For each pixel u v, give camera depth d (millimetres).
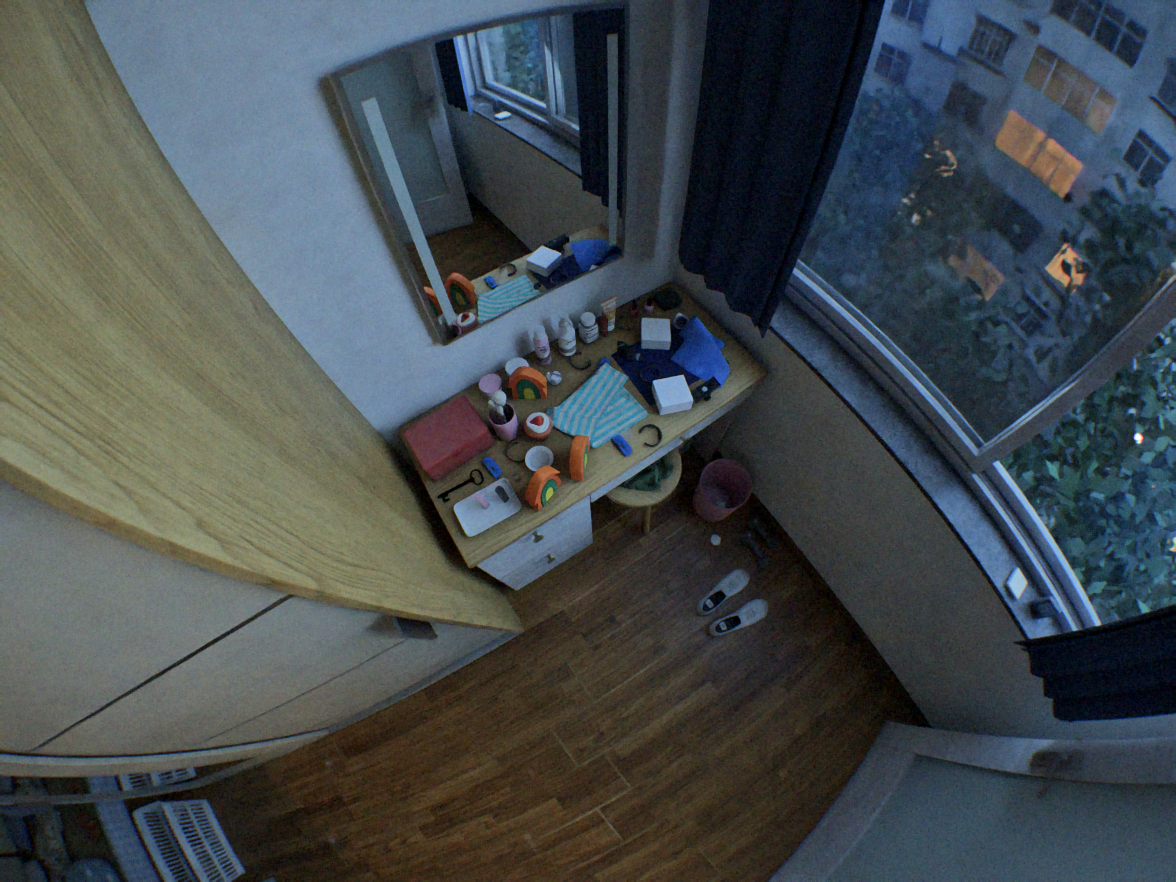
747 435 1598
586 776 1333
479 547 1046
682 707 1448
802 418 1258
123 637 265
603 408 1214
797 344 1102
